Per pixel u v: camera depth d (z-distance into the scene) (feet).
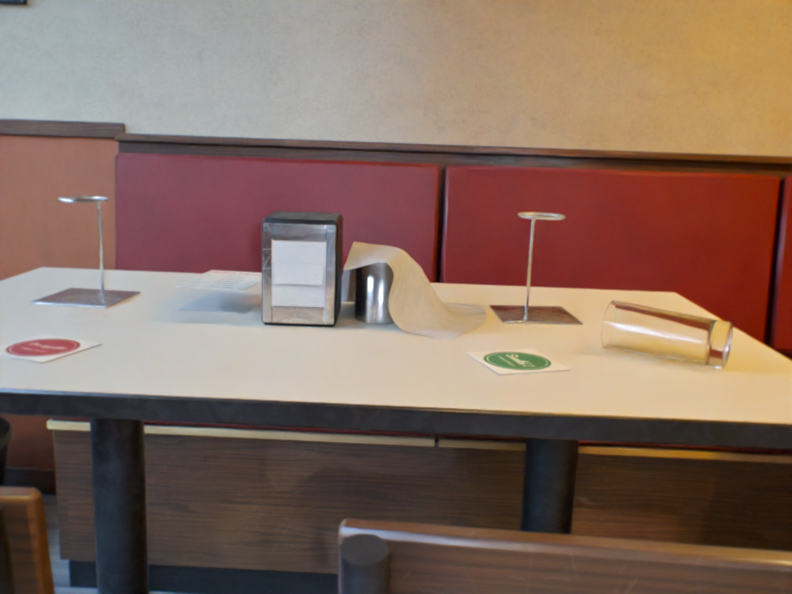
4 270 6.707
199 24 6.249
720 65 6.167
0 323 3.410
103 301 3.875
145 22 6.261
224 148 6.209
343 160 6.194
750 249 6.023
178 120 6.405
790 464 5.153
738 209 5.992
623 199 6.012
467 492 5.276
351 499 5.317
